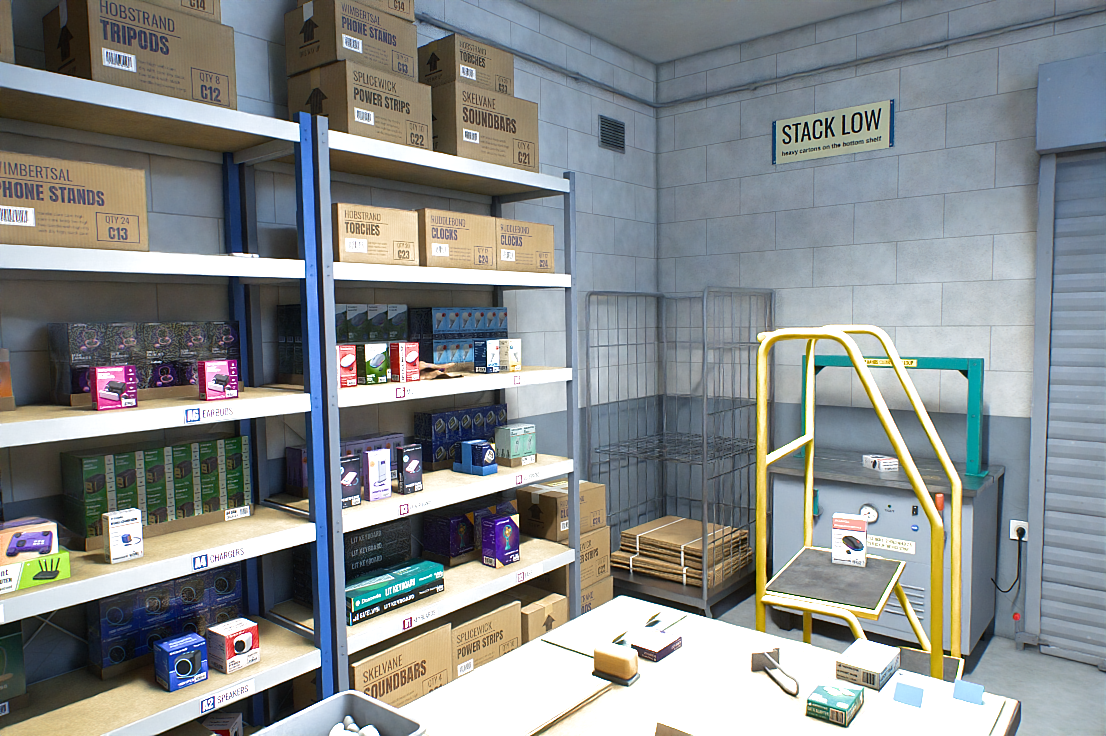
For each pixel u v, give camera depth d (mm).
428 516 3040
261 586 2551
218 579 2314
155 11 1888
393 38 2490
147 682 2056
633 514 4335
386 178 2884
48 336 2028
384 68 2465
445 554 2990
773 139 3934
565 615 3177
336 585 2275
